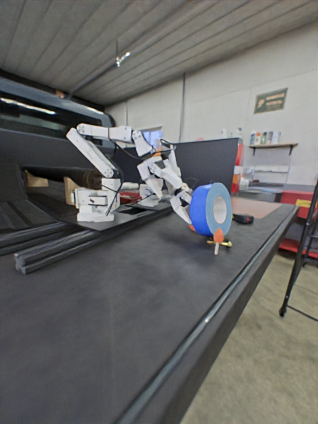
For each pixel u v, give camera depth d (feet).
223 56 10.068
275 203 4.091
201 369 0.561
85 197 1.477
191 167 5.957
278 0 6.798
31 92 6.245
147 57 10.553
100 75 10.847
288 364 3.305
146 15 7.729
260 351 3.522
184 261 1.110
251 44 9.041
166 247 1.304
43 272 0.908
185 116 12.508
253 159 9.930
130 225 1.650
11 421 0.376
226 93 10.379
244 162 10.281
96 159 1.364
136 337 0.583
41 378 0.455
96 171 2.186
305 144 8.307
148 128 15.183
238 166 4.921
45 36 9.339
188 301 0.762
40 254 0.925
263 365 3.261
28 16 8.146
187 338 0.618
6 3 7.552
